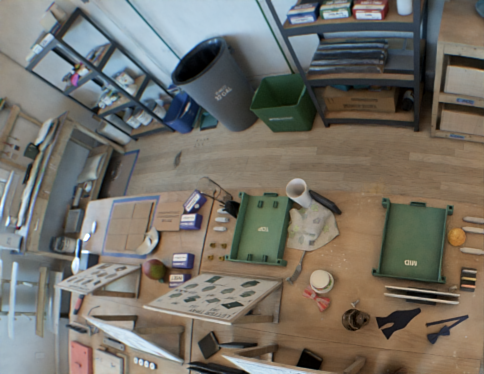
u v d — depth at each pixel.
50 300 1.394
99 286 0.709
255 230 0.936
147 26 0.873
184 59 1.173
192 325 0.927
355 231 0.941
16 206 0.916
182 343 0.920
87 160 1.583
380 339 0.926
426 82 1.770
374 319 0.929
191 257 0.916
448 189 1.827
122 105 1.286
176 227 0.921
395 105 1.689
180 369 0.915
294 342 0.924
